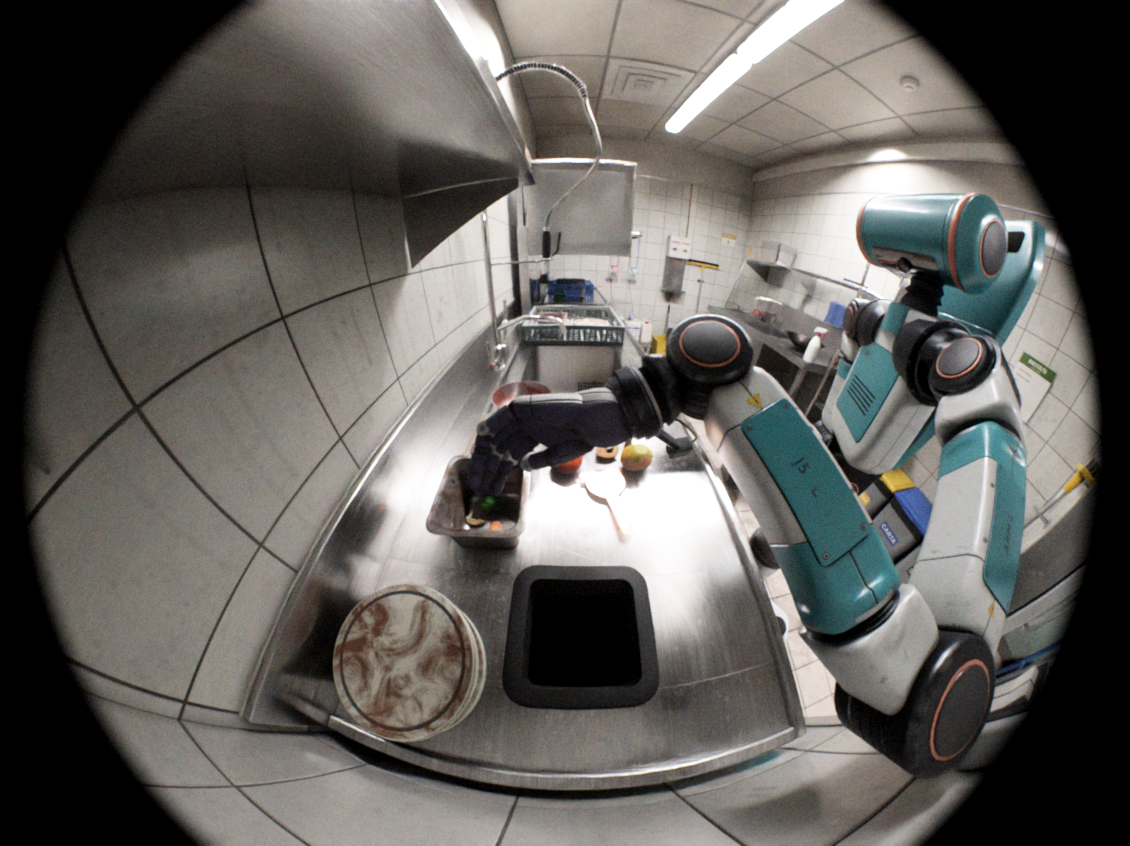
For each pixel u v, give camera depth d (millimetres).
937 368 118
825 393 1609
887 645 54
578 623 976
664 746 193
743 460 147
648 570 401
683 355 176
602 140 1787
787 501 119
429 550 427
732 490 1599
